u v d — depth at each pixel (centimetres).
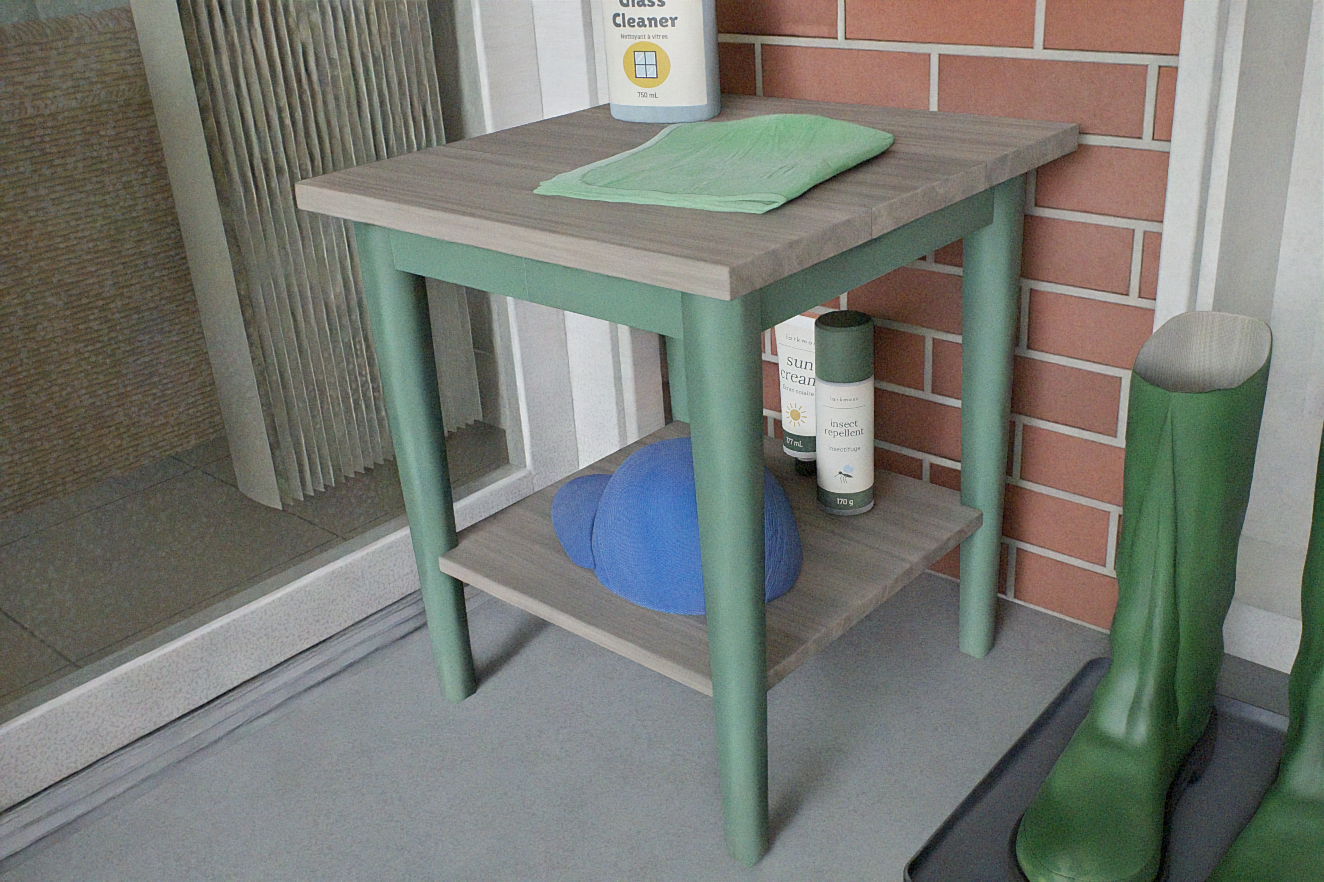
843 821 105.6
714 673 95.6
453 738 118.8
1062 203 114.8
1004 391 114.3
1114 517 122.4
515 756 115.9
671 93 115.1
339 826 108.9
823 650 127.9
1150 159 108.2
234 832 109.0
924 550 112.5
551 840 105.7
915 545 113.4
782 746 114.8
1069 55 109.7
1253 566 125.7
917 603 134.6
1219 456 92.1
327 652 132.1
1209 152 103.7
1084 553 126.0
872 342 113.7
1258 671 120.4
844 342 112.2
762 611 93.6
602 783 111.8
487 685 126.1
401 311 107.2
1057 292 118.2
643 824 106.7
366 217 99.1
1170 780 102.1
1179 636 98.0
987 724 115.8
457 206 93.6
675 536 104.3
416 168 106.1
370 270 106.6
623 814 108.0
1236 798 104.7
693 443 88.0
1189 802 104.6
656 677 125.5
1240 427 92.1
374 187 100.8
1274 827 91.6
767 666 98.2
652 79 115.2
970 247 109.2
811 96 128.6
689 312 83.8
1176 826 102.2
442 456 114.4
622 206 90.6
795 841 103.8
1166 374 100.8
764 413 148.0
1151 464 94.0
